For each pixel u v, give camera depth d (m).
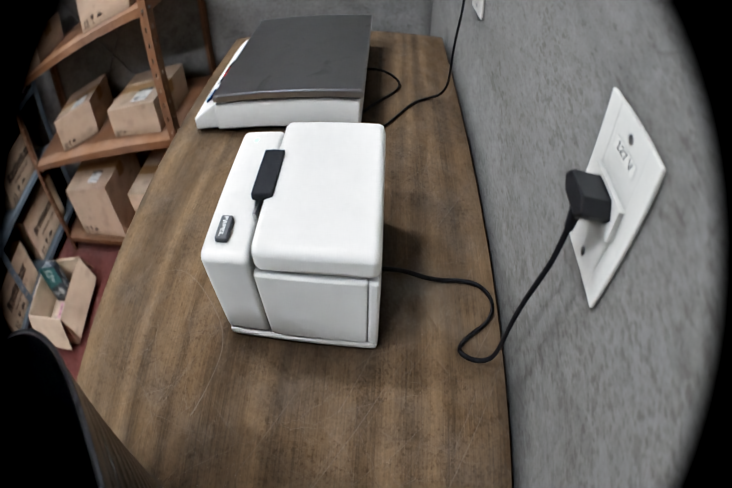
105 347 0.390
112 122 1.100
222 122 0.620
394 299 0.446
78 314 1.253
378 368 0.397
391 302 0.444
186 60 1.299
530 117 0.354
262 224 0.321
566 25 0.245
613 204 0.184
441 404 0.373
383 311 0.437
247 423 0.357
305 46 0.670
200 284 0.455
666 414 0.119
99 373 0.367
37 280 1.344
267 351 0.406
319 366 0.398
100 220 1.449
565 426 0.244
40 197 1.360
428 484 0.325
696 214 0.106
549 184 0.311
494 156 0.495
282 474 0.330
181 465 0.321
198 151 0.616
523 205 0.382
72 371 1.187
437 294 0.450
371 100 0.691
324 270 0.315
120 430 0.330
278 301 0.354
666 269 0.135
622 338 0.179
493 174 0.501
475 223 0.515
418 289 0.454
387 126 0.641
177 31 1.199
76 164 1.673
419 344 0.413
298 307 0.358
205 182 0.566
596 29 0.195
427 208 0.530
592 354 0.217
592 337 0.220
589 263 0.225
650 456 0.125
